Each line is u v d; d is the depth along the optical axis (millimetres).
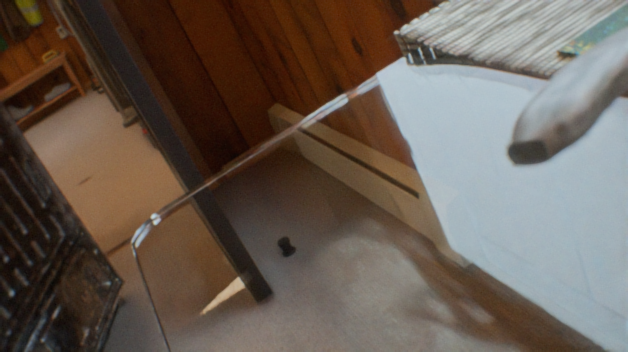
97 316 1830
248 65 2408
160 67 2279
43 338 1531
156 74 2280
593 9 358
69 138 4565
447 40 406
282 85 2238
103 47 1327
